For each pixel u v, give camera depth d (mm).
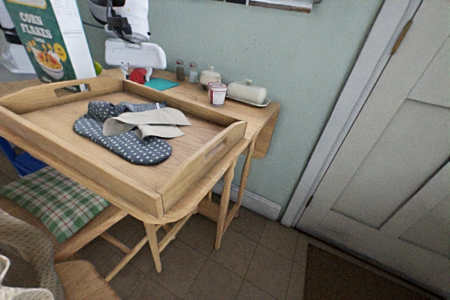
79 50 518
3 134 375
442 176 689
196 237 1004
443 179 692
